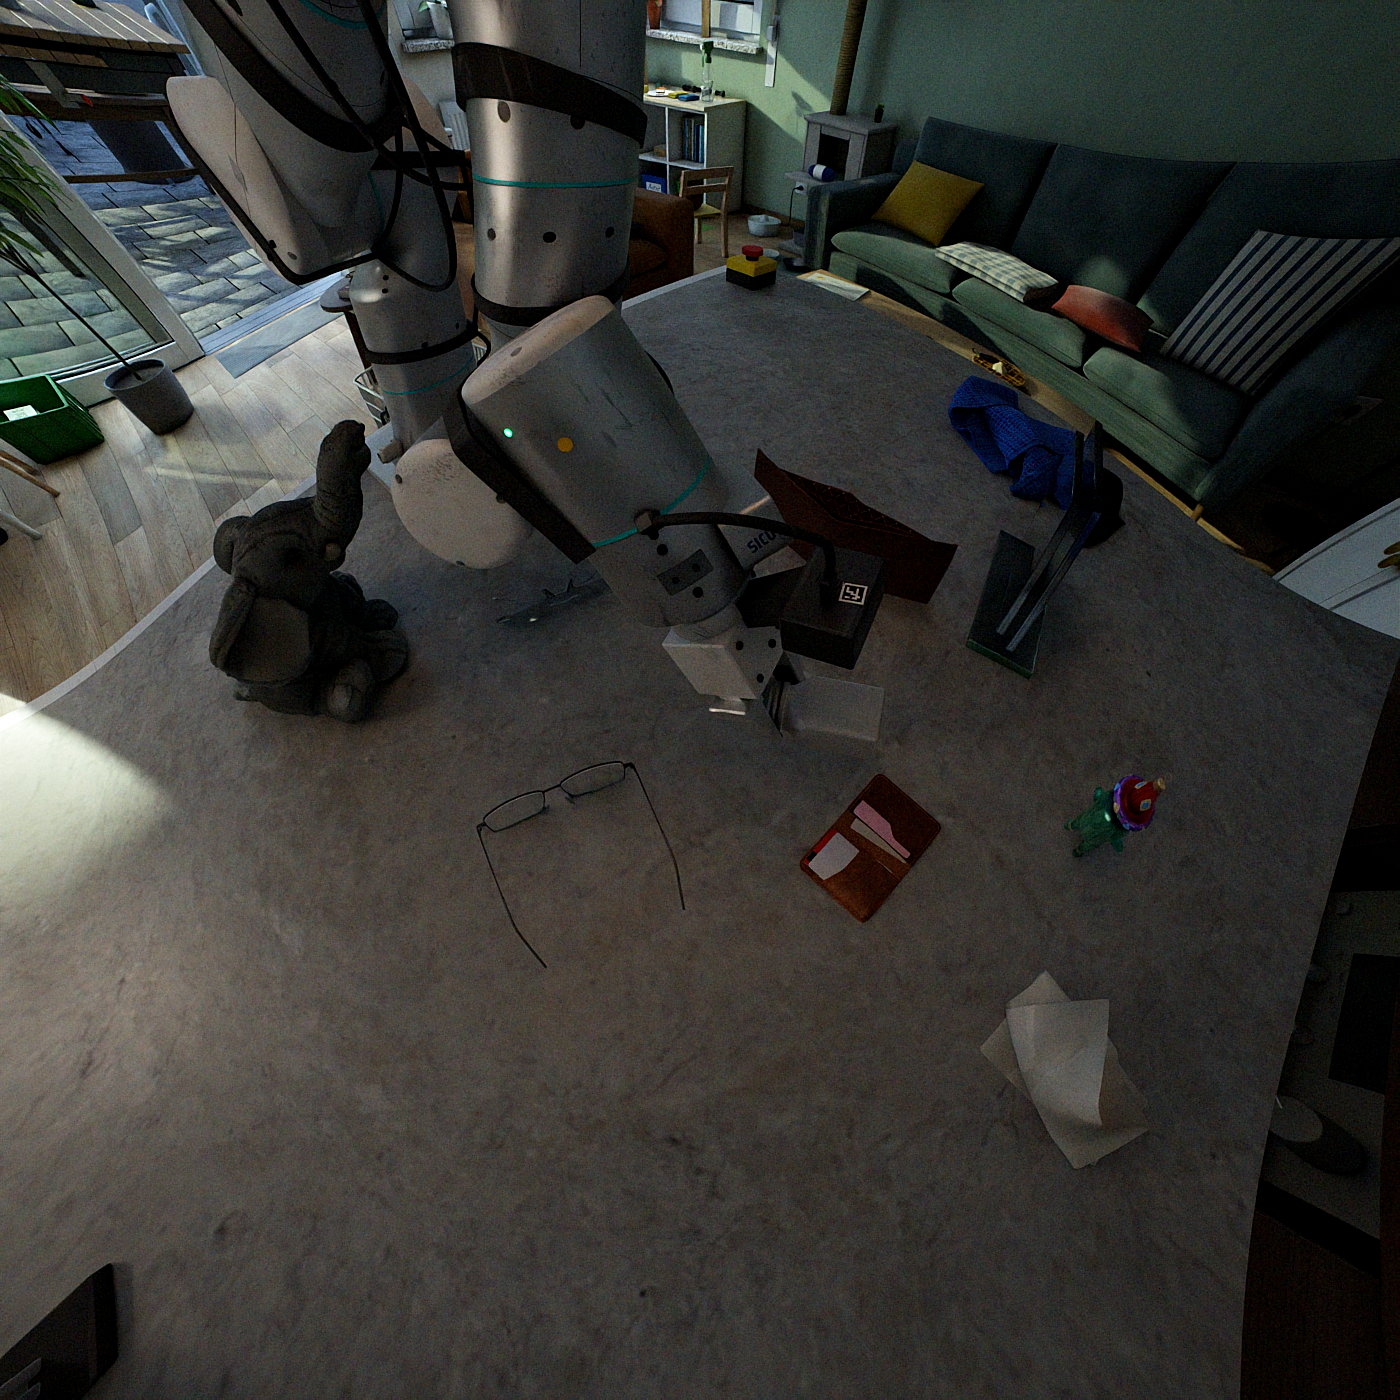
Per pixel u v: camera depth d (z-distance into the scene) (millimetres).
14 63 2786
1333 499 1809
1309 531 1895
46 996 438
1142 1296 344
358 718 557
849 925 495
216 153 354
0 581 1798
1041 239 1908
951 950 482
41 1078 408
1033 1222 362
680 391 819
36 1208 372
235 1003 444
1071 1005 410
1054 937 480
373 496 733
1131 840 518
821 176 2339
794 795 549
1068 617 643
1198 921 471
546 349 269
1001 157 1849
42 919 470
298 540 435
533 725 580
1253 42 1599
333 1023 447
